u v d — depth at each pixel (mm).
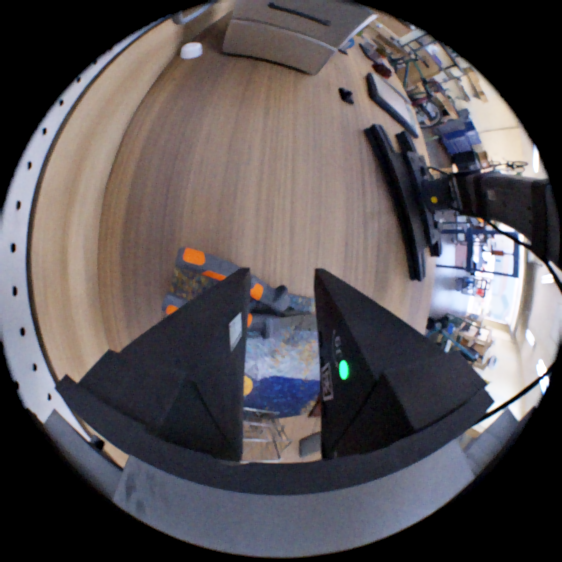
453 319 2117
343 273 236
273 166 181
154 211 143
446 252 2334
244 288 81
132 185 127
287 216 196
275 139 176
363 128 222
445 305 2620
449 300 2720
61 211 55
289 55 120
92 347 101
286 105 171
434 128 1933
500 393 815
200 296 62
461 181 144
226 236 175
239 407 59
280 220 194
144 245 145
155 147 128
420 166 228
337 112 200
